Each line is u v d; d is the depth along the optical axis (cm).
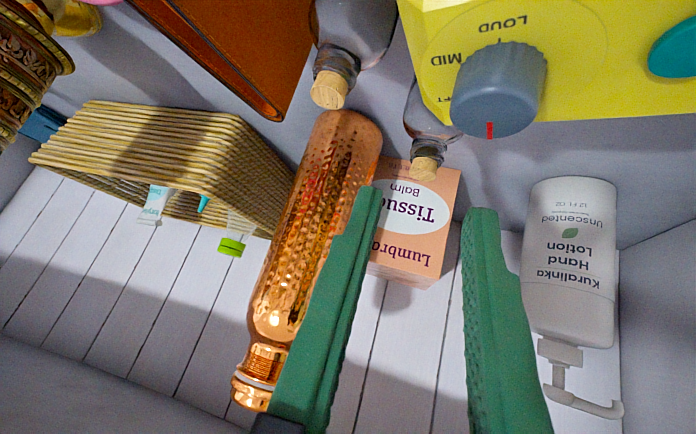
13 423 37.3
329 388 8.3
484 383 8.8
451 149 32.8
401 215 35.0
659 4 8.1
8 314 65.1
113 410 43.8
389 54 23.8
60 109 55.1
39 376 49.3
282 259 26.3
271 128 39.5
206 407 50.1
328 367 8.7
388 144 35.2
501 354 9.2
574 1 8.3
